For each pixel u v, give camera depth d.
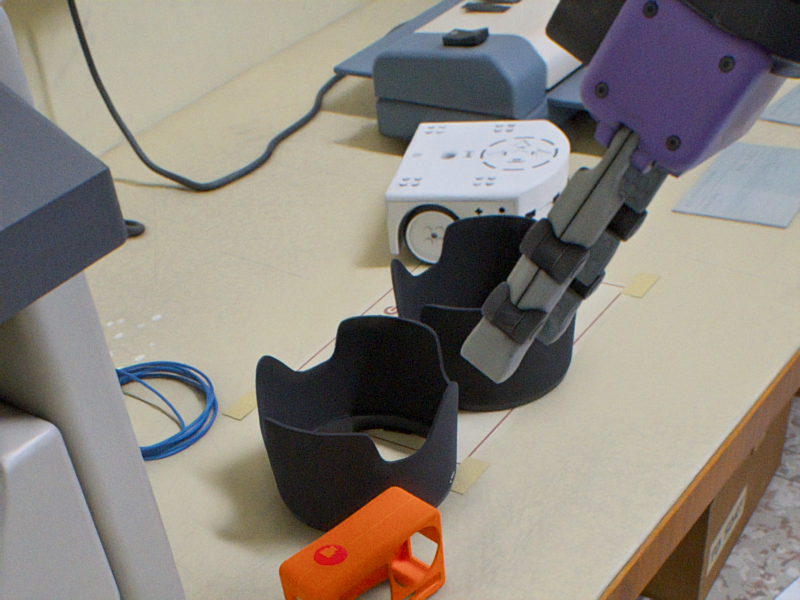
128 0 0.934
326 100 0.982
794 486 1.667
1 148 0.277
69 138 0.285
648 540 0.535
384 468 0.529
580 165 0.825
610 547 0.534
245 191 0.872
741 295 0.673
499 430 0.610
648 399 0.613
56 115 0.920
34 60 0.886
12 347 0.357
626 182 0.384
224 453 0.631
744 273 0.690
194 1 0.989
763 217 0.731
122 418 0.389
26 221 0.269
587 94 0.327
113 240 0.292
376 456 0.523
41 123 0.284
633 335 0.658
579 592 0.516
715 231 0.731
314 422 0.616
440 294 0.669
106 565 0.409
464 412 0.626
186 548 0.576
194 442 0.641
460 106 0.830
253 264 0.785
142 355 0.717
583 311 0.683
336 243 0.790
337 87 1.000
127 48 0.951
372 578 0.535
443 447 0.545
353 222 0.810
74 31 0.905
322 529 0.568
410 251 0.745
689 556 1.454
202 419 0.642
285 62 1.063
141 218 0.863
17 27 0.864
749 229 0.727
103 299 0.779
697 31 0.303
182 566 0.567
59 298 0.348
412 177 0.730
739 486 1.487
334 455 0.523
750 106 0.325
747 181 0.769
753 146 0.805
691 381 0.619
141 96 0.980
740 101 0.310
